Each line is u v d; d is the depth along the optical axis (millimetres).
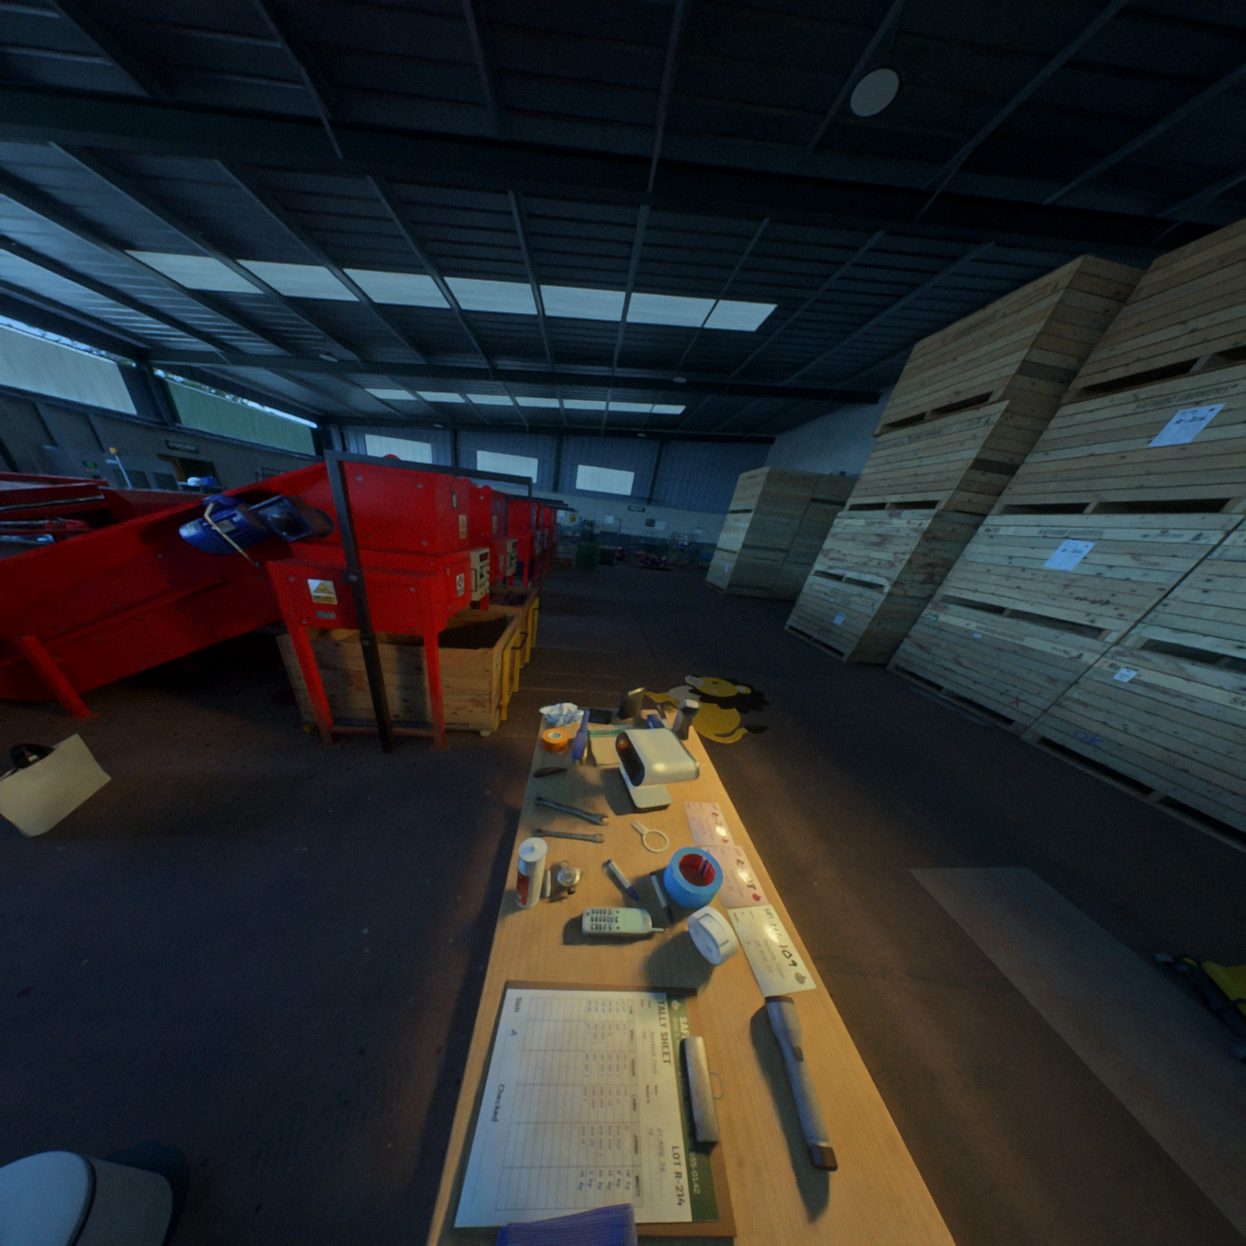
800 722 3005
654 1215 400
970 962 1352
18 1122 799
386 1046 974
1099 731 2735
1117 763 2626
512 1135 440
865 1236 405
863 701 3577
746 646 4905
